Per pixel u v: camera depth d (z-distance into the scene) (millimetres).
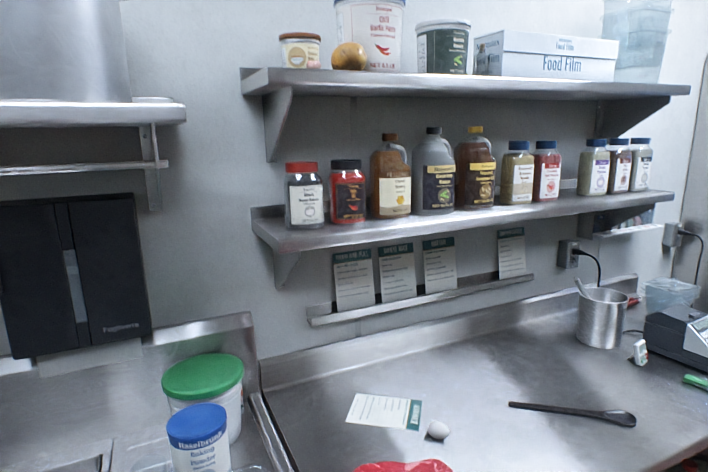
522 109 1639
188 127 1168
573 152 1799
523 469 1051
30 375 1080
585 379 1421
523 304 1814
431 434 1151
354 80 1022
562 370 1476
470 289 1646
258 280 1338
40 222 974
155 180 1155
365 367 1519
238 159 1240
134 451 1139
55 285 1012
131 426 1210
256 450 1134
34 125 866
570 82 1309
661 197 1617
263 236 1159
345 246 1441
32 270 987
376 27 1085
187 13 1113
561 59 1363
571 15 1646
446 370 1490
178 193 1191
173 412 1110
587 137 1816
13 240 960
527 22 1567
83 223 1010
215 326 1267
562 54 1356
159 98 1112
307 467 1071
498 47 1276
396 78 1066
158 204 1170
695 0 1926
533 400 1317
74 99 785
